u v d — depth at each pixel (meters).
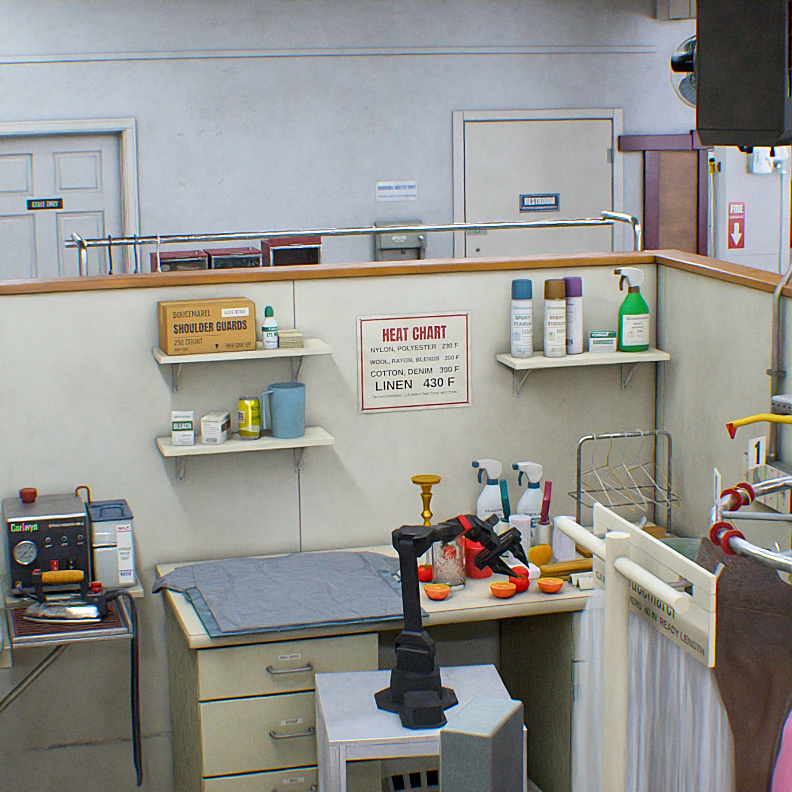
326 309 5.190
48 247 9.983
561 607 4.795
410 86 10.295
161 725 5.283
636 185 10.788
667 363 5.424
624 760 2.263
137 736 4.750
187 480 5.169
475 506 5.429
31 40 9.664
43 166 9.892
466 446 5.385
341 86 10.185
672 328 5.369
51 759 5.209
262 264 9.888
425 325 5.278
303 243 9.692
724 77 7.355
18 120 9.725
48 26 9.675
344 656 4.672
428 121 10.362
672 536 5.338
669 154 10.797
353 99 10.218
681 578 2.139
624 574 2.178
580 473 5.241
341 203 10.311
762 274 4.865
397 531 4.281
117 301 5.019
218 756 4.628
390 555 5.249
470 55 10.358
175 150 9.994
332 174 10.265
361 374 5.251
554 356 5.265
